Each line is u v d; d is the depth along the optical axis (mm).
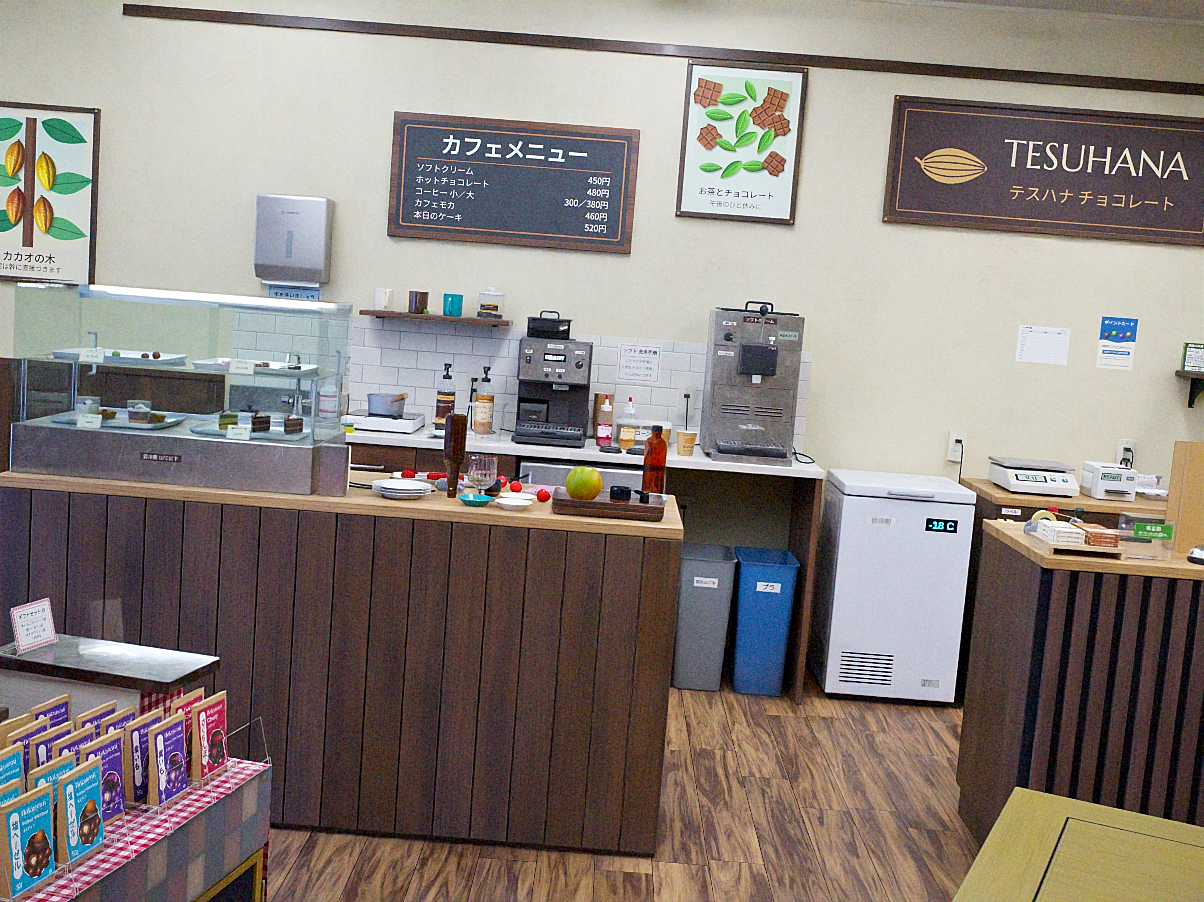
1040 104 5471
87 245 5591
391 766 3603
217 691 3589
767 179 5510
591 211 5527
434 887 3360
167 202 5580
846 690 5244
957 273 5552
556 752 3590
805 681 5498
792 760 4517
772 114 5481
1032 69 5456
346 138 5537
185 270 5610
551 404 5322
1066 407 5604
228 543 3544
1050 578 3531
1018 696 3639
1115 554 3582
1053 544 3543
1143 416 5603
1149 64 5445
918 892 3549
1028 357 5584
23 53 5524
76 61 5523
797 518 5464
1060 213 5503
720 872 3579
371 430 5247
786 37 5460
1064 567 3510
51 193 5570
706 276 5572
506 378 5623
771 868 3630
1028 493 5259
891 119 5488
